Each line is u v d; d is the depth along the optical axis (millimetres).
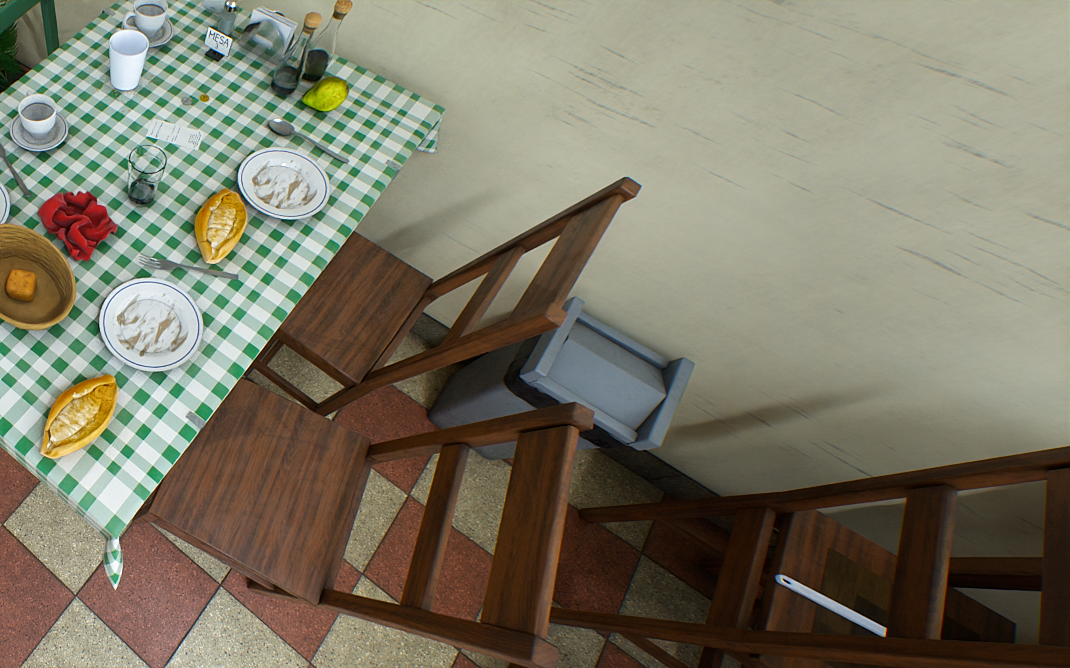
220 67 1156
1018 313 825
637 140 987
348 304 1249
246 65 1158
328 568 1012
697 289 1094
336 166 1038
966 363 904
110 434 818
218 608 1384
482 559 1430
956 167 765
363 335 1216
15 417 830
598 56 940
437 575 790
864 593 988
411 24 1099
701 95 888
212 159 1047
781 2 765
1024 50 666
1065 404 861
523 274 1326
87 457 804
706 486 1407
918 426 1010
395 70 1185
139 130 1081
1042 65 665
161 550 1444
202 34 1201
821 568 1007
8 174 1035
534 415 755
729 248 1010
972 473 814
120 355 853
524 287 1349
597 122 1008
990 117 717
